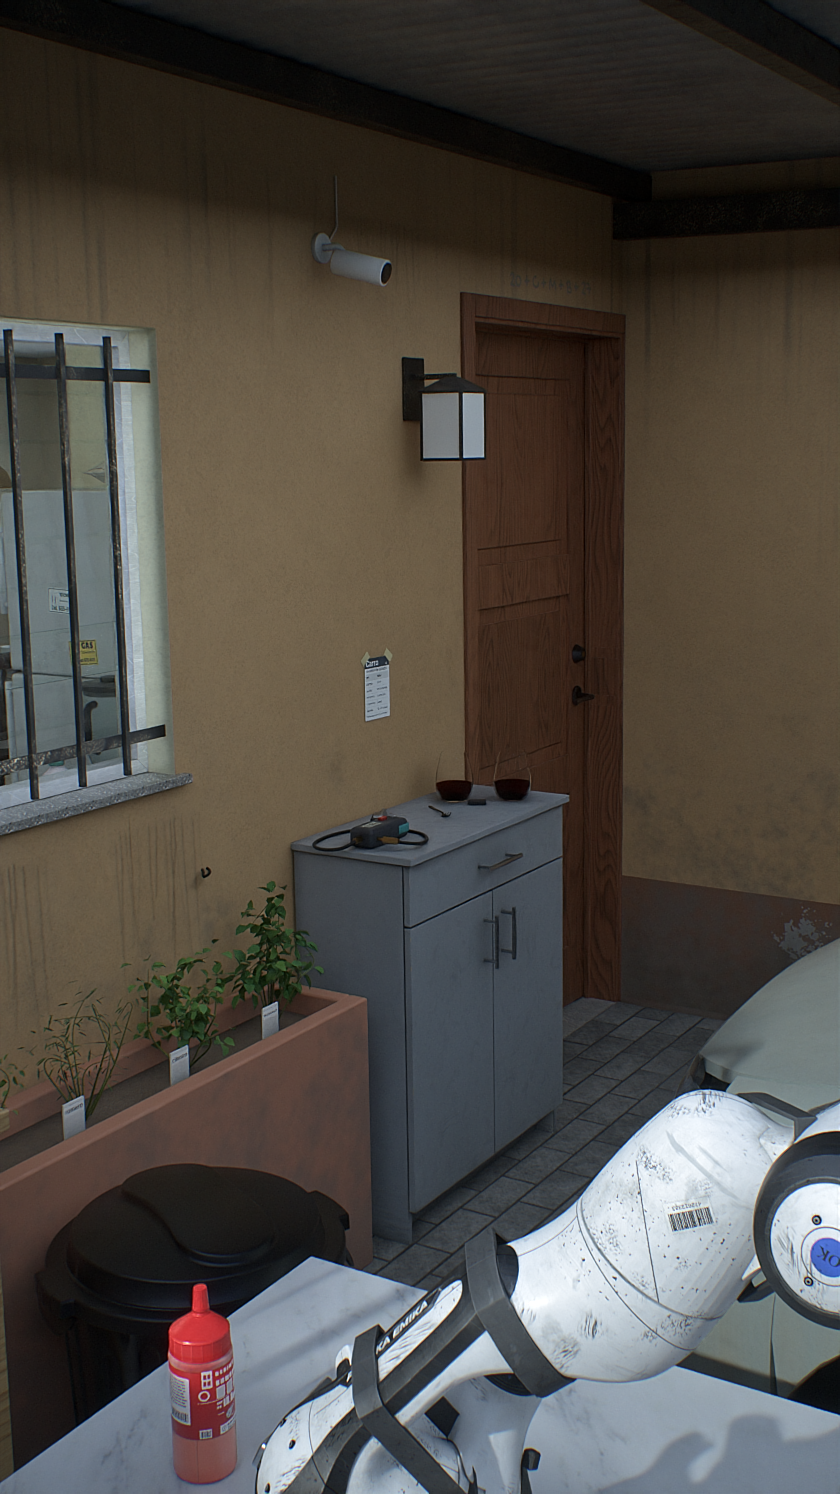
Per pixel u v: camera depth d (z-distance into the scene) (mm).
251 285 3374
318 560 3652
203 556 3312
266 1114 3192
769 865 4884
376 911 3549
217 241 3272
